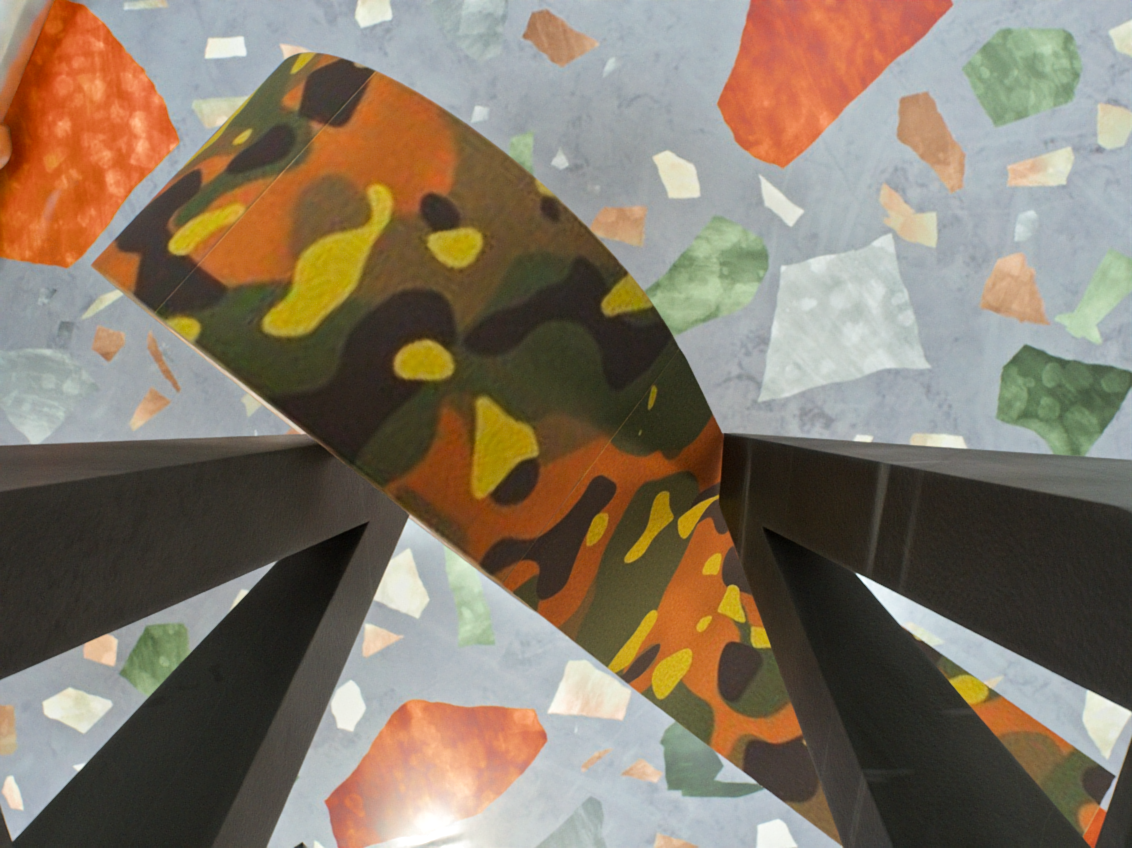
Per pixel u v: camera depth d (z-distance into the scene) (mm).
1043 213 210
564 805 233
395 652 231
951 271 212
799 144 211
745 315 216
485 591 228
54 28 218
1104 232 209
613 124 213
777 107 211
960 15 206
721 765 230
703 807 231
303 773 237
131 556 53
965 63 207
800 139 211
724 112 211
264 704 77
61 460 57
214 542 64
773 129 211
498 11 212
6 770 242
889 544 65
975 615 53
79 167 222
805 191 212
